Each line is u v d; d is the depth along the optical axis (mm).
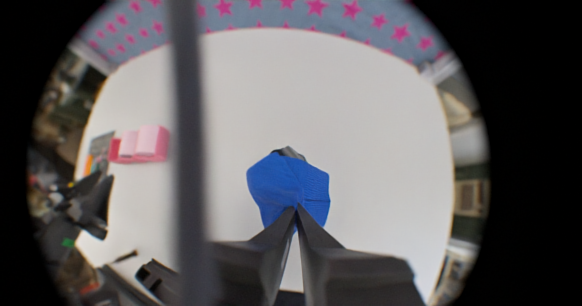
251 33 230
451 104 219
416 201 155
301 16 181
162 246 200
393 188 165
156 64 259
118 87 280
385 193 167
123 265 209
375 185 170
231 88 215
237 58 223
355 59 195
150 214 209
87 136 283
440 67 115
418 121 166
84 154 274
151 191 213
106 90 296
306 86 199
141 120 237
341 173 179
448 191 141
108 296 143
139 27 182
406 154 166
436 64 122
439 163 151
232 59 224
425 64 140
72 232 74
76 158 1533
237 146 201
